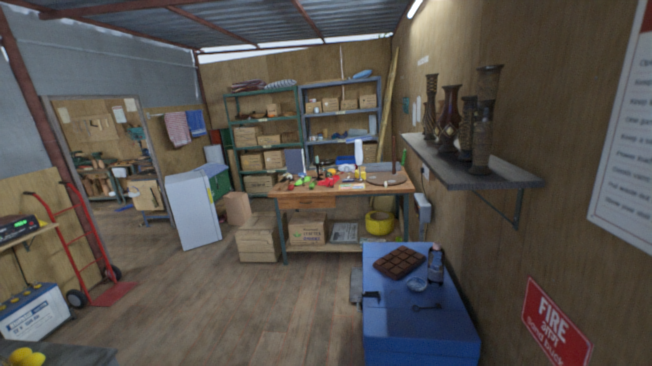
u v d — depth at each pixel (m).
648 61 0.437
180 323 2.127
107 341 2.029
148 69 3.566
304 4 2.527
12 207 2.104
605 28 0.513
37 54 2.346
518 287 0.853
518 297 0.856
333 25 3.350
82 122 5.305
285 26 3.290
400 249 1.641
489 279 1.059
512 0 0.818
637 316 0.475
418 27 2.136
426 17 1.869
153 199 3.717
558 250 0.666
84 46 2.749
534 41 0.723
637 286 0.473
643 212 0.455
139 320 2.204
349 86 4.270
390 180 2.396
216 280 2.611
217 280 2.609
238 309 2.208
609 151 0.513
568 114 0.615
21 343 1.126
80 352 1.051
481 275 1.133
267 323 2.036
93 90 2.825
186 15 2.568
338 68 4.211
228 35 3.435
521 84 0.791
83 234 2.619
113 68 3.060
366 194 2.350
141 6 2.131
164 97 3.832
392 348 1.125
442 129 1.040
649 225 0.446
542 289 0.731
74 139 5.489
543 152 0.706
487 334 1.099
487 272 1.074
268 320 2.063
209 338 1.959
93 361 1.005
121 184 5.662
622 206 0.492
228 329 2.020
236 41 4.026
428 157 1.044
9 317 1.887
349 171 2.902
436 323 1.151
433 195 1.888
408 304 1.268
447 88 1.009
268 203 4.467
